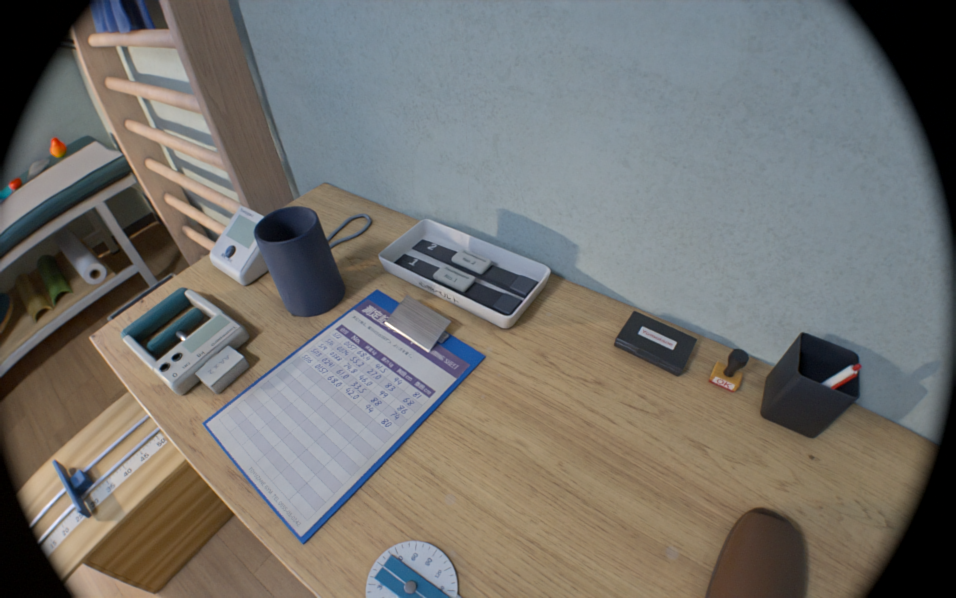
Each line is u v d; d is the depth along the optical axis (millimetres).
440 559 411
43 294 1544
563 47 467
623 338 577
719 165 448
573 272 677
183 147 1062
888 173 346
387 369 574
